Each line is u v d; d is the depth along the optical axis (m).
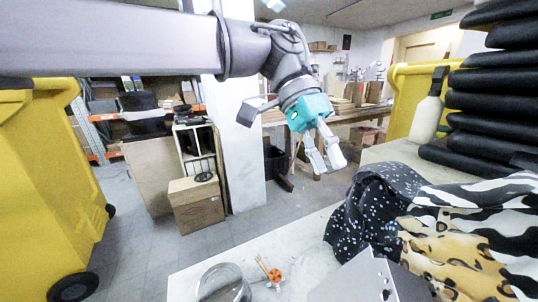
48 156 1.013
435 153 0.480
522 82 0.327
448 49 4.817
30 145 0.899
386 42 4.730
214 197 1.476
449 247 0.255
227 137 1.375
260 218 1.617
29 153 0.878
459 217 0.275
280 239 0.472
